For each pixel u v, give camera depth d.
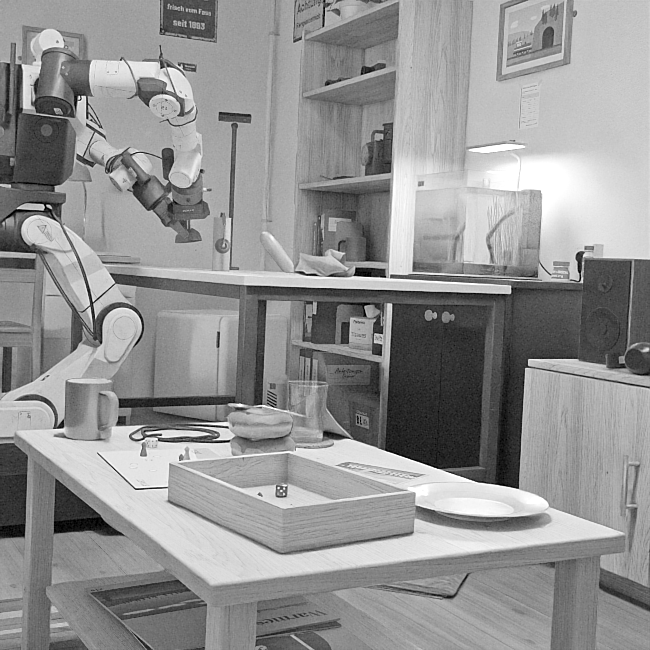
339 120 4.289
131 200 4.920
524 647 1.986
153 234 4.983
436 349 3.098
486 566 1.130
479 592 2.312
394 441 3.309
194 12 4.997
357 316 4.100
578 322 2.911
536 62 3.309
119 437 1.728
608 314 2.514
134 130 4.903
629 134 2.940
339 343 4.069
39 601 1.735
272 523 1.090
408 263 3.582
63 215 4.773
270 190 5.202
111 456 1.546
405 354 3.257
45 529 1.731
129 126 4.891
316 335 4.037
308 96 4.160
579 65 3.135
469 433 2.938
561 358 2.891
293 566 1.033
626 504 2.266
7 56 4.609
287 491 1.313
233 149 3.809
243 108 5.158
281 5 5.114
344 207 4.329
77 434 1.685
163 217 2.937
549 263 3.243
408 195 3.562
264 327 3.929
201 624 1.557
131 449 1.624
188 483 1.246
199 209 2.886
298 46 4.930
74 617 1.595
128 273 2.999
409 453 3.226
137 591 1.697
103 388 1.692
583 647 1.239
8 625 1.972
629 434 2.260
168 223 2.940
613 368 2.437
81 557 2.444
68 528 2.697
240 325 2.309
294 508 1.081
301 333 4.274
